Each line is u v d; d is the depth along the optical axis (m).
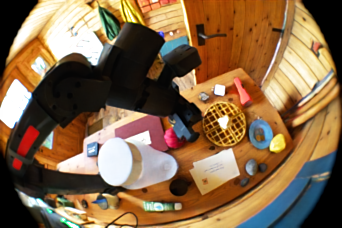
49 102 0.058
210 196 0.284
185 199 0.300
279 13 0.218
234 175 0.294
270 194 0.147
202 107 0.444
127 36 0.092
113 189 0.262
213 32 0.428
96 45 1.382
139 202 0.322
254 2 0.229
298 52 0.303
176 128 0.198
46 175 0.092
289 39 0.328
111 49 0.086
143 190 0.345
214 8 0.309
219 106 0.410
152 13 1.369
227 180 0.294
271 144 0.274
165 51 1.770
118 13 1.151
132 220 0.283
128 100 0.134
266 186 0.203
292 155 0.219
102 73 0.095
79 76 0.071
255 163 0.270
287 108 0.678
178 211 0.282
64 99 0.066
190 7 0.304
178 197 0.309
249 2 0.241
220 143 0.351
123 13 1.123
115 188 0.273
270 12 0.248
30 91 0.568
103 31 1.307
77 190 0.151
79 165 0.527
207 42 0.479
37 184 0.051
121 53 0.099
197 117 0.167
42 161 0.563
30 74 0.518
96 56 1.551
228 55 0.575
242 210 0.172
